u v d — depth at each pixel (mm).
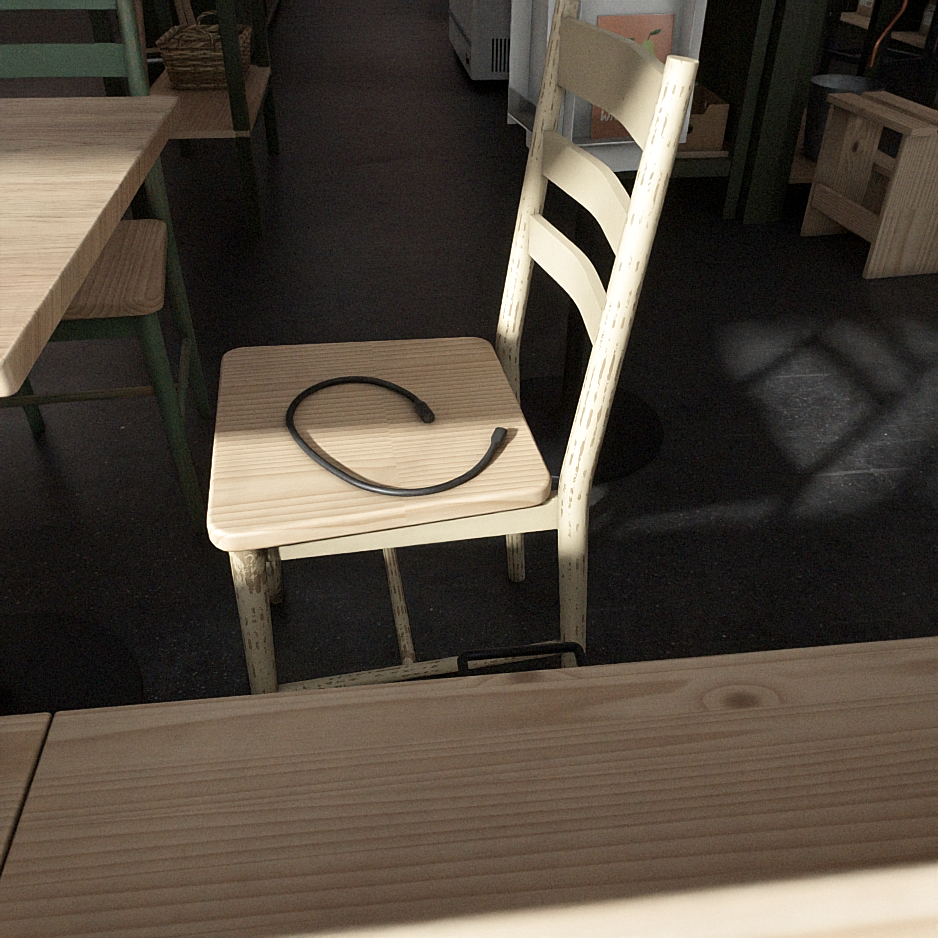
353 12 6443
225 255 2594
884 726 668
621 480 1688
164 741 649
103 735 653
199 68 2896
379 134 3708
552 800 613
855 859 579
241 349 1155
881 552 1522
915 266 2511
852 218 2523
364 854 578
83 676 1258
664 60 1355
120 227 1520
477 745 649
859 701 687
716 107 2739
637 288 797
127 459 1728
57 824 593
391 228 2793
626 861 576
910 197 2376
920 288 2451
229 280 2445
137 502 1615
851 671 712
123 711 671
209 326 2210
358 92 4339
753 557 1508
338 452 961
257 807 606
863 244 2723
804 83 2639
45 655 1288
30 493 1634
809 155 2981
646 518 1593
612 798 614
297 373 1104
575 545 964
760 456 1760
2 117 993
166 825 594
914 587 1450
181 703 678
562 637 1064
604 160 1430
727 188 2835
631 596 1426
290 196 3038
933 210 2416
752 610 1402
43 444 1768
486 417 1024
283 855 577
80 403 1899
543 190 1071
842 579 1464
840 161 2647
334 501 889
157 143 954
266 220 2840
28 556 1490
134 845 582
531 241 1094
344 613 1387
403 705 679
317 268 2521
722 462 1742
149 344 1333
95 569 1465
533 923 121
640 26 1320
